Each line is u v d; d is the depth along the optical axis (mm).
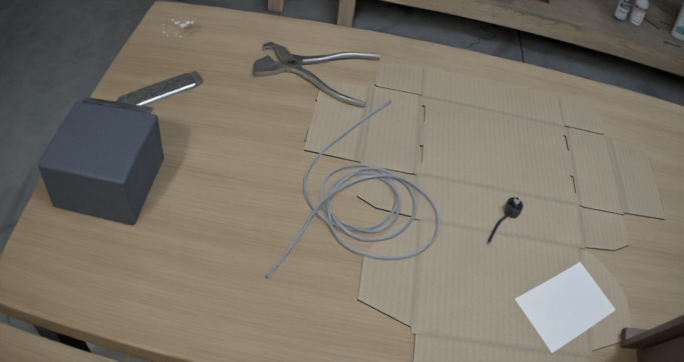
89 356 531
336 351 575
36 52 2080
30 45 2107
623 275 673
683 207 766
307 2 2458
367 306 613
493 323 610
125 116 652
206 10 942
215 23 919
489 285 642
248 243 648
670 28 2293
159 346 552
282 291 613
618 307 637
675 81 2471
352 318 602
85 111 650
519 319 616
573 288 649
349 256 653
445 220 698
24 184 1647
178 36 887
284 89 826
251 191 698
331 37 922
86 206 629
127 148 619
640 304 646
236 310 591
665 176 805
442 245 673
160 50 859
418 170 747
